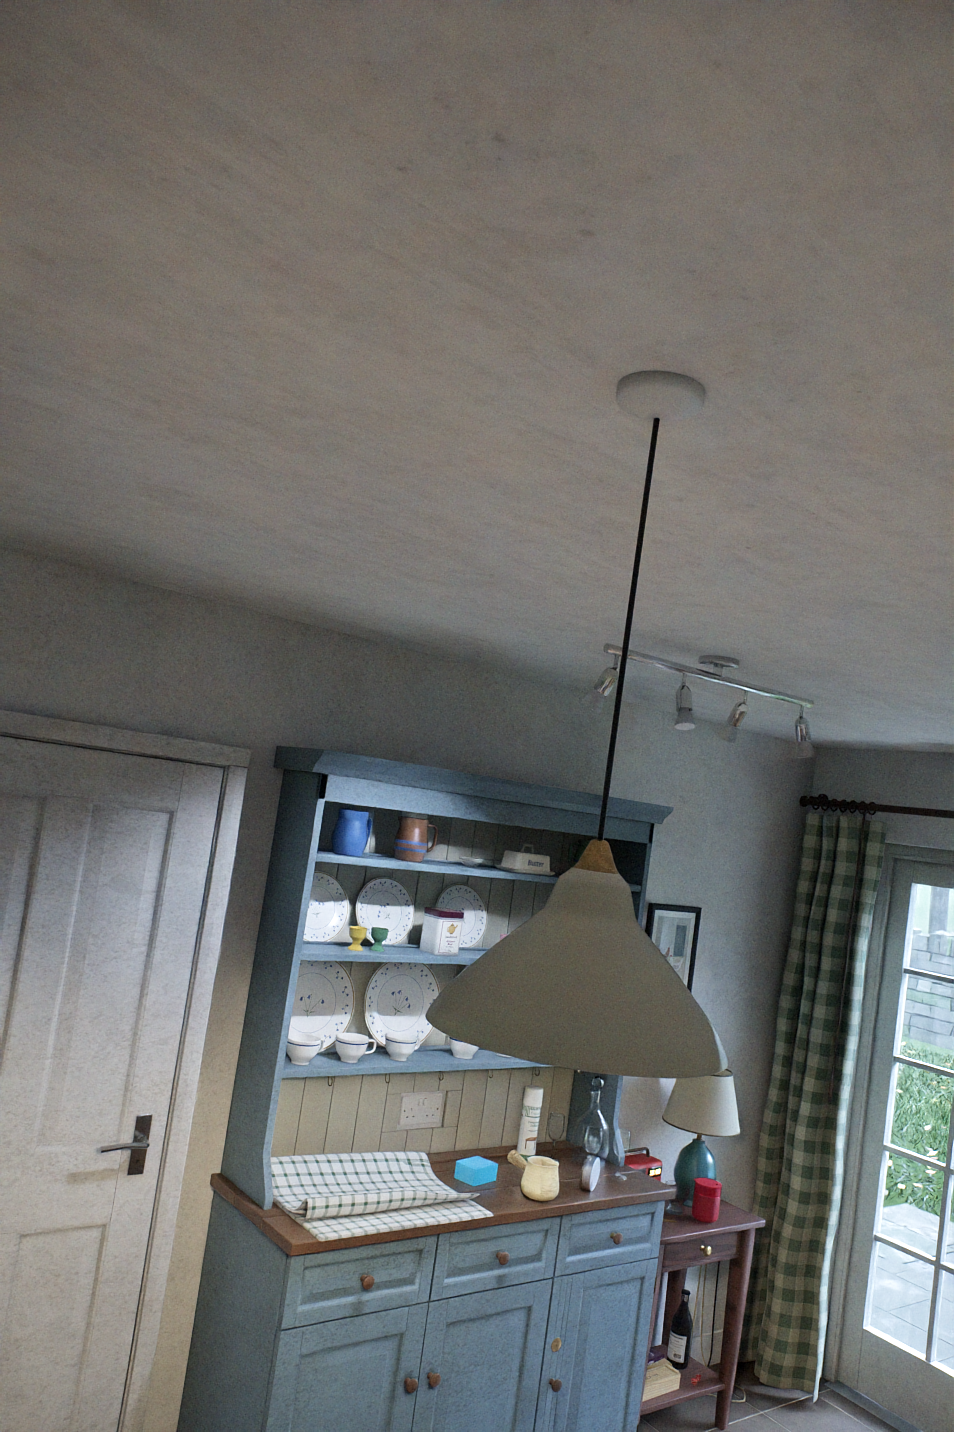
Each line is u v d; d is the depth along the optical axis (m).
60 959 2.618
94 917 2.666
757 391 1.096
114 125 0.797
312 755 2.811
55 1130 2.627
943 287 0.858
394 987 3.210
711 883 4.092
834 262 0.844
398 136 0.761
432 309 1.015
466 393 1.204
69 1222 2.649
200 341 1.168
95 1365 2.699
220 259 0.978
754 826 4.233
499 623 2.595
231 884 2.920
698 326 0.977
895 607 1.912
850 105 0.669
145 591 2.758
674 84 0.671
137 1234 2.752
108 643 2.706
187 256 0.981
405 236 0.893
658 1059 0.950
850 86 0.653
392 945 3.135
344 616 2.815
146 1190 2.763
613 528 1.651
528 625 2.568
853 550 1.601
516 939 1.050
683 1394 3.596
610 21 0.627
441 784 3.036
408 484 1.573
